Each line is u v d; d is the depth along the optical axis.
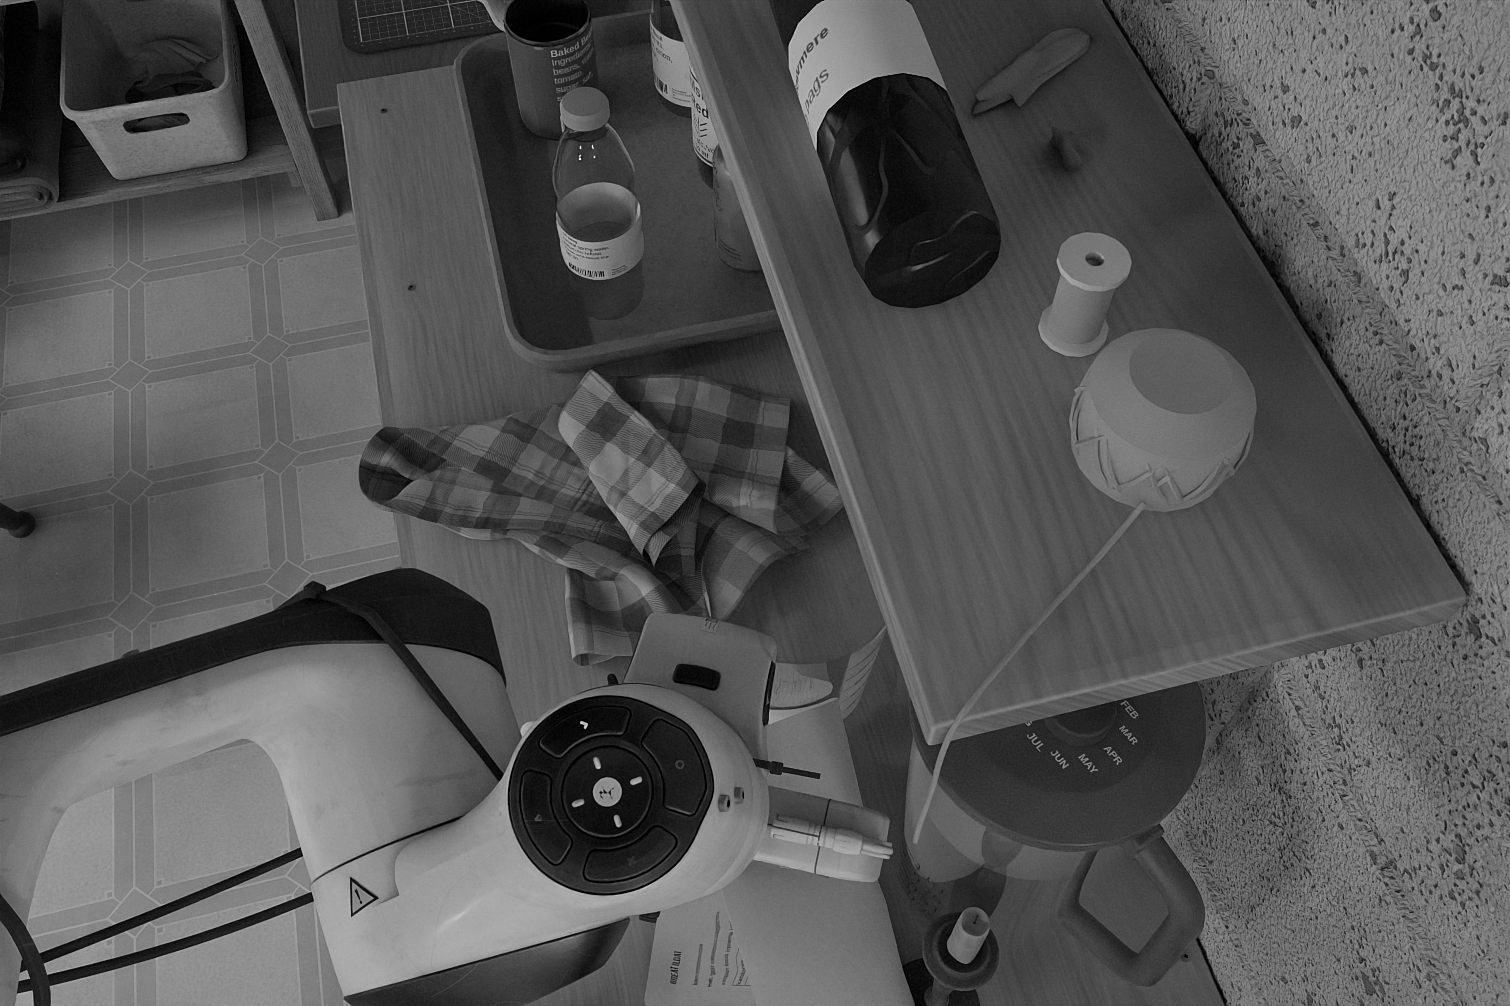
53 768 0.427
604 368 1.100
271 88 2.118
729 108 0.668
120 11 2.319
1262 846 0.745
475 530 0.995
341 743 0.515
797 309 0.598
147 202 2.388
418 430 1.040
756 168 0.646
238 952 1.690
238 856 1.756
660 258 1.161
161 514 2.038
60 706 0.440
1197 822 0.823
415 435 1.035
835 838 0.640
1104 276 0.548
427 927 0.492
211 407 2.146
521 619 0.976
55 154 2.189
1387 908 0.632
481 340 1.116
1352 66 0.528
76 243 2.335
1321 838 0.679
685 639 0.636
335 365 2.192
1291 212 0.593
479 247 1.172
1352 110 0.534
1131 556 0.531
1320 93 0.552
